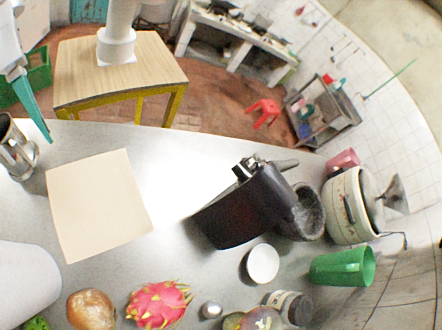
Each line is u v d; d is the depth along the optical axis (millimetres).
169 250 319
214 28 2039
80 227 249
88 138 323
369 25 1276
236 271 361
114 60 399
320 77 1754
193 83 1765
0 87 477
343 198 457
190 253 335
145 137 396
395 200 726
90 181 292
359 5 1279
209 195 414
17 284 68
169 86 499
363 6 1229
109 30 322
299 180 605
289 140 2156
